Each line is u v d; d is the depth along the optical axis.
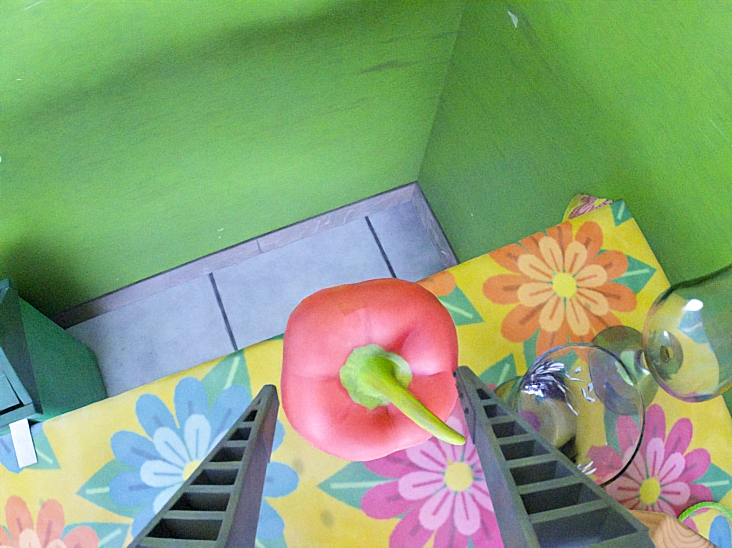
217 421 0.321
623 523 0.107
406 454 0.319
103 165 0.681
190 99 0.646
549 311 0.360
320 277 1.160
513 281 0.367
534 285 0.367
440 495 0.310
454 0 0.662
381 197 1.157
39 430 0.308
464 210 0.976
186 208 0.884
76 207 0.735
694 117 0.384
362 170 1.025
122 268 0.971
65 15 0.436
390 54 0.728
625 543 0.099
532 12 0.546
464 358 0.344
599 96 0.502
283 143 0.832
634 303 0.365
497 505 0.139
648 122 0.446
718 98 0.348
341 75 0.732
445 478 0.314
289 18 0.588
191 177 0.808
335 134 0.870
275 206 1.014
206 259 1.079
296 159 0.892
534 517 0.115
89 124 0.597
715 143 0.371
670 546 0.221
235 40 0.585
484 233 0.928
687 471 0.316
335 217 1.156
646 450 0.323
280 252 1.178
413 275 1.172
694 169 0.408
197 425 0.319
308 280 1.156
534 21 0.551
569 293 0.366
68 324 1.064
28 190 0.643
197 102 0.658
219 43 0.579
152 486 0.302
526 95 0.637
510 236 0.835
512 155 0.733
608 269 0.375
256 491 0.155
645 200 0.494
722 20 0.312
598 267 0.375
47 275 0.862
